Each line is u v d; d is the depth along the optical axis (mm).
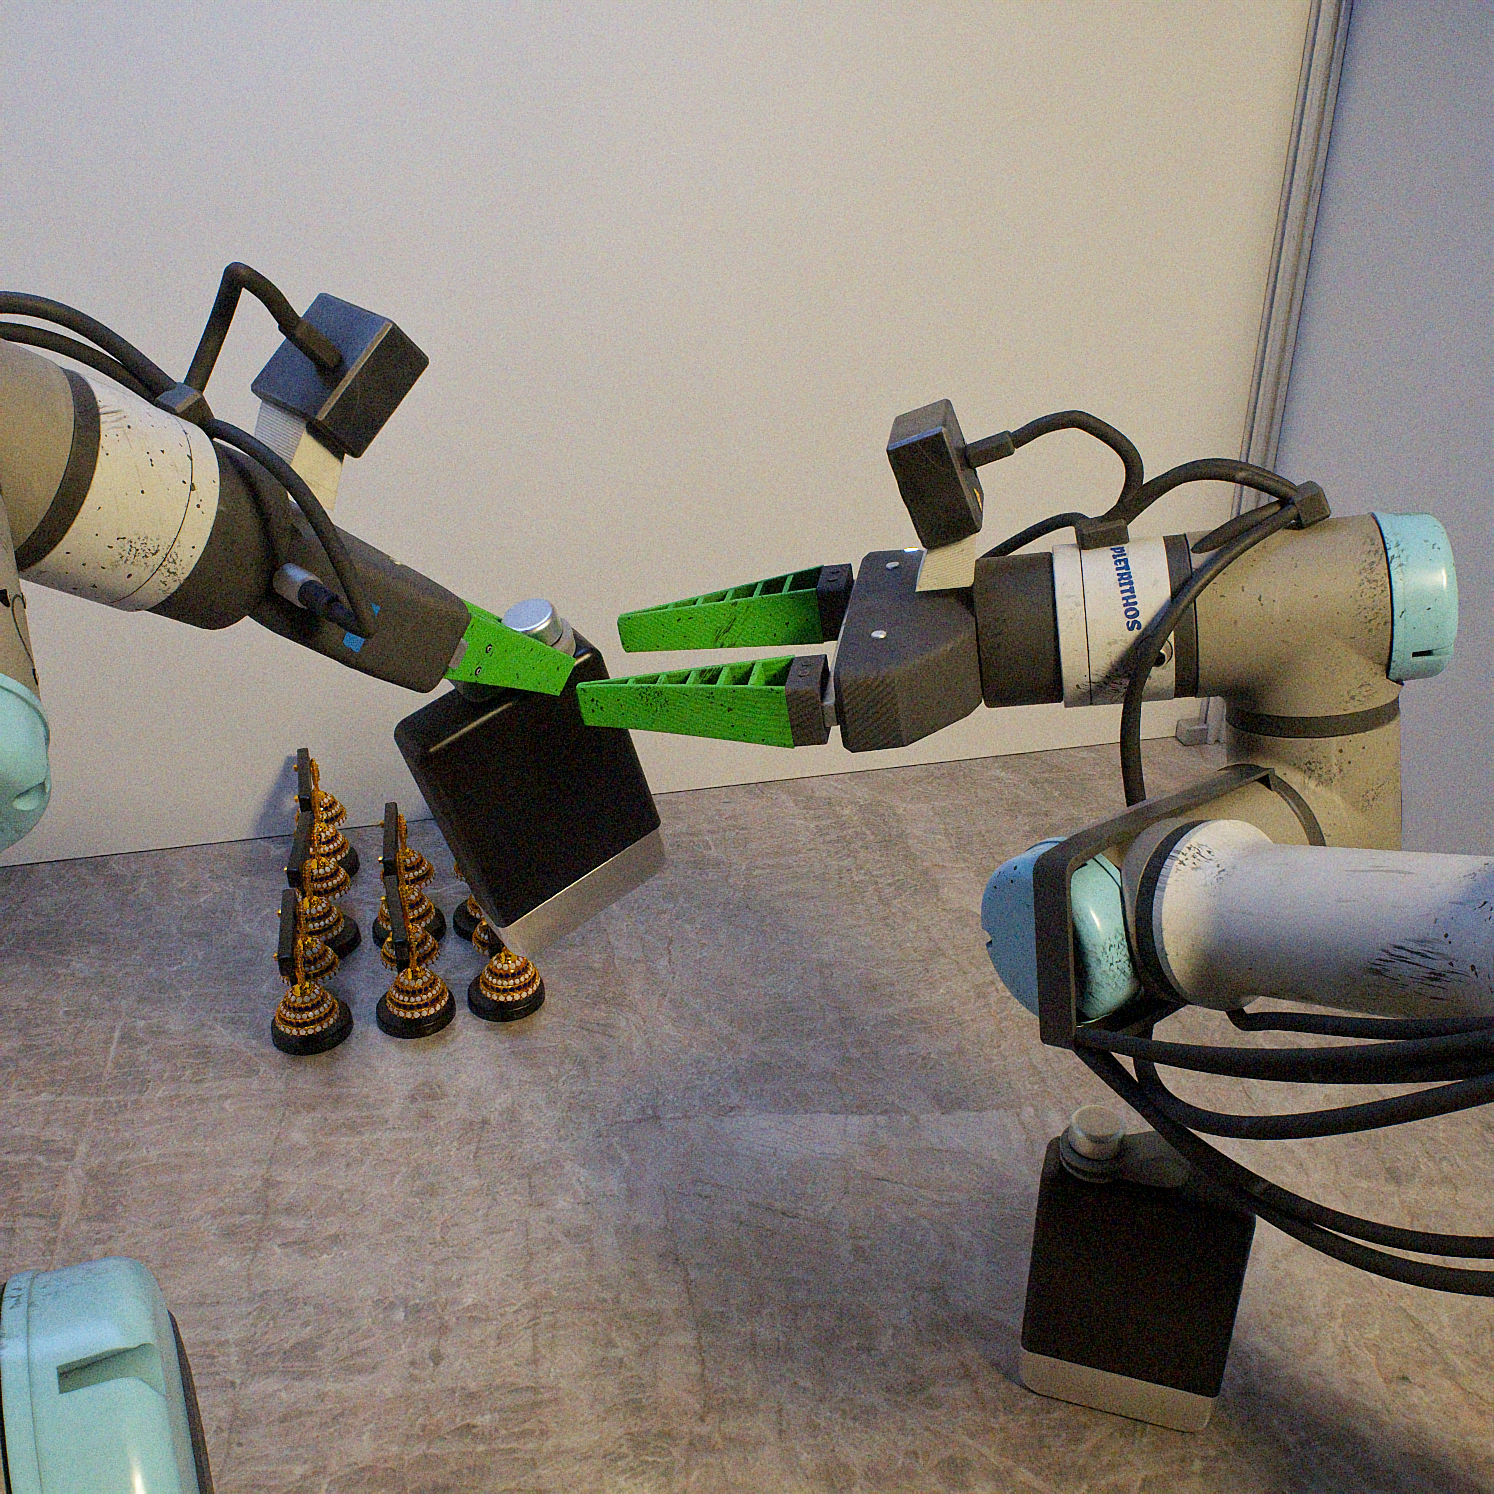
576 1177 834
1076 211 1057
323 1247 790
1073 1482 668
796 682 542
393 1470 675
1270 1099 888
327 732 1120
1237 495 1185
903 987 983
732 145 987
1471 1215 807
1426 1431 690
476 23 921
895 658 534
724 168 992
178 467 443
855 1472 673
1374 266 1018
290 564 475
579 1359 727
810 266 1035
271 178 937
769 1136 862
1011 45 995
